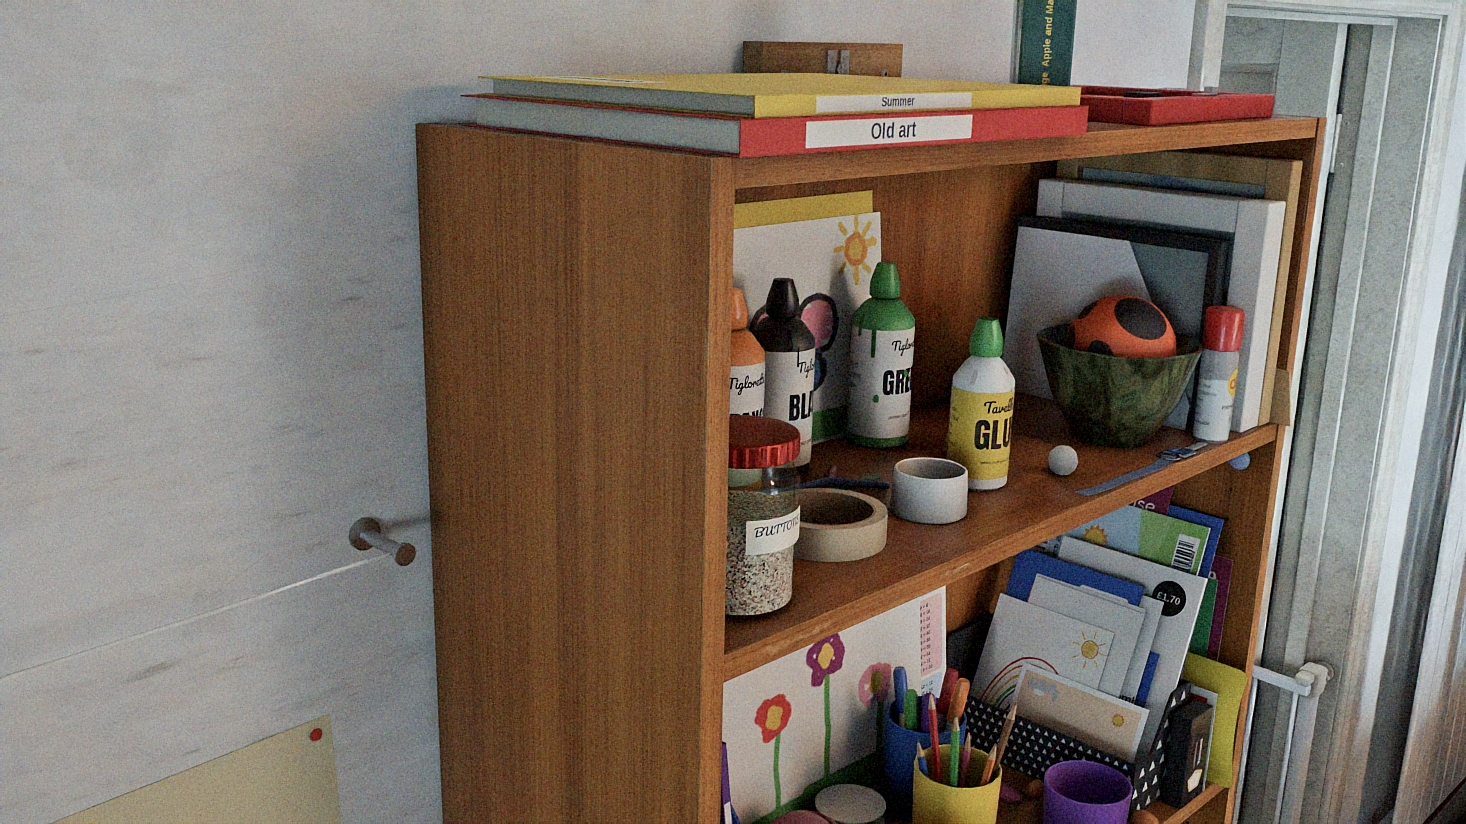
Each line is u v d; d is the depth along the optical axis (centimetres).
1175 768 136.3
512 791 96.8
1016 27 101.5
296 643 93.2
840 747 134.3
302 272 87.9
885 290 118.8
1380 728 278.8
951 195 133.2
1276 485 135.9
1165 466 118.6
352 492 93.9
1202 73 164.0
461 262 89.7
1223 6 164.2
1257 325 127.0
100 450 81.0
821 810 128.5
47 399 78.2
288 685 93.4
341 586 94.9
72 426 79.5
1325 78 232.5
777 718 127.0
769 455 83.0
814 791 132.2
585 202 79.6
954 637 148.1
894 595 92.3
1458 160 241.7
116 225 78.9
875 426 120.6
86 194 77.4
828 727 132.6
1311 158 126.5
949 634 149.4
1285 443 249.8
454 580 97.4
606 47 101.6
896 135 80.5
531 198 83.2
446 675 100.5
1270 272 126.6
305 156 86.4
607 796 88.6
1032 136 90.5
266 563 90.3
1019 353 141.7
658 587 81.0
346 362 91.5
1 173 74.0
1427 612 285.8
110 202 78.4
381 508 95.9
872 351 118.9
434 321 93.3
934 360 136.8
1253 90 243.9
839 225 121.5
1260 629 260.0
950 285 136.1
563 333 83.3
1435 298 247.9
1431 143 227.0
